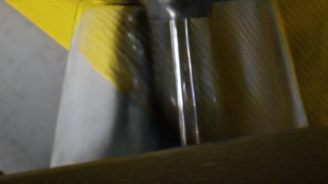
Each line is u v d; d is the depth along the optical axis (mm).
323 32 136
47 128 119
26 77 116
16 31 113
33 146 118
